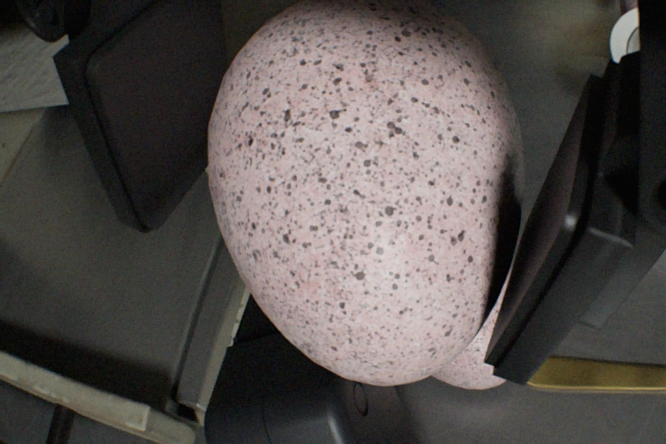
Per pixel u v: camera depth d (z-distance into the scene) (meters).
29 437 0.227
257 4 0.171
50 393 0.167
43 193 0.261
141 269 0.224
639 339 0.227
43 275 0.230
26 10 0.056
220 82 0.091
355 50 0.074
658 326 0.228
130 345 0.204
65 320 0.214
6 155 0.278
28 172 0.274
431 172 0.071
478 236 0.075
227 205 0.080
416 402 0.225
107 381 0.196
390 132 0.071
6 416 0.234
